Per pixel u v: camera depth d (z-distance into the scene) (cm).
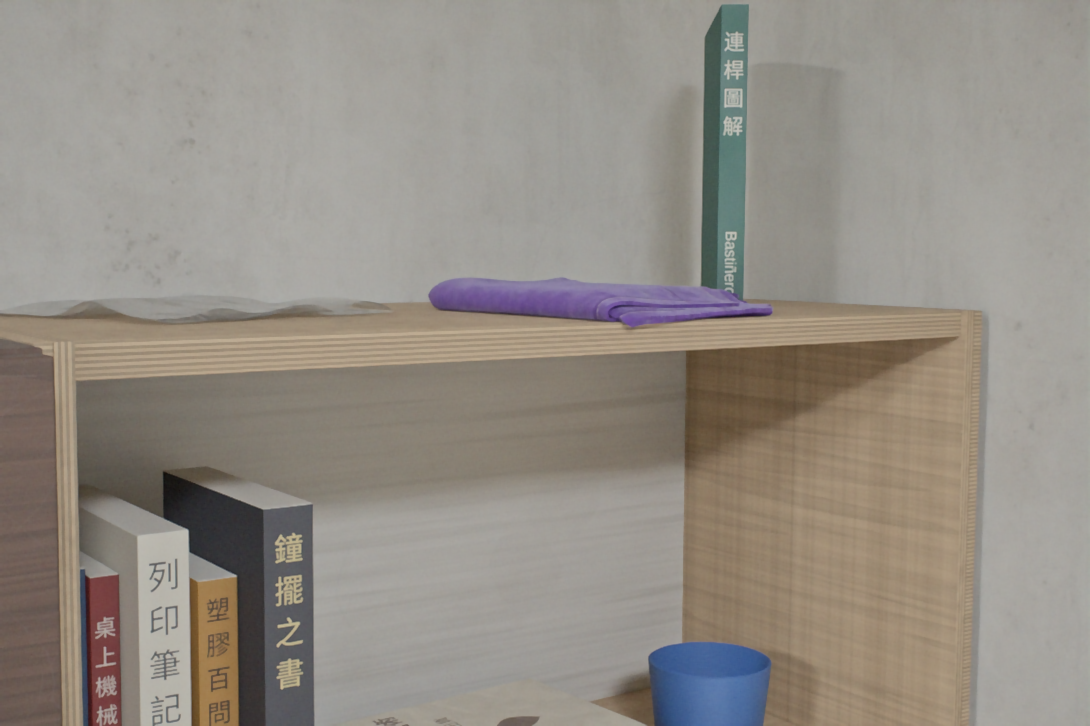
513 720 97.6
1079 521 94.1
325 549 102.4
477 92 109.0
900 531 102.6
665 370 120.1
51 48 90.1
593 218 116.4
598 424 116.3
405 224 106.1
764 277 117.6
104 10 91.9
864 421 105.0
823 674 109.6
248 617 80.8
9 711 56.2
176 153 95.4
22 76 89.2
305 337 68.5
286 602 79.7
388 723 96.8
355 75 102.8
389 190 105.1
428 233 107.3
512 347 75.6
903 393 101.9
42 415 56.1
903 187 105.1
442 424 107.4
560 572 115.1
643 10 117.9
